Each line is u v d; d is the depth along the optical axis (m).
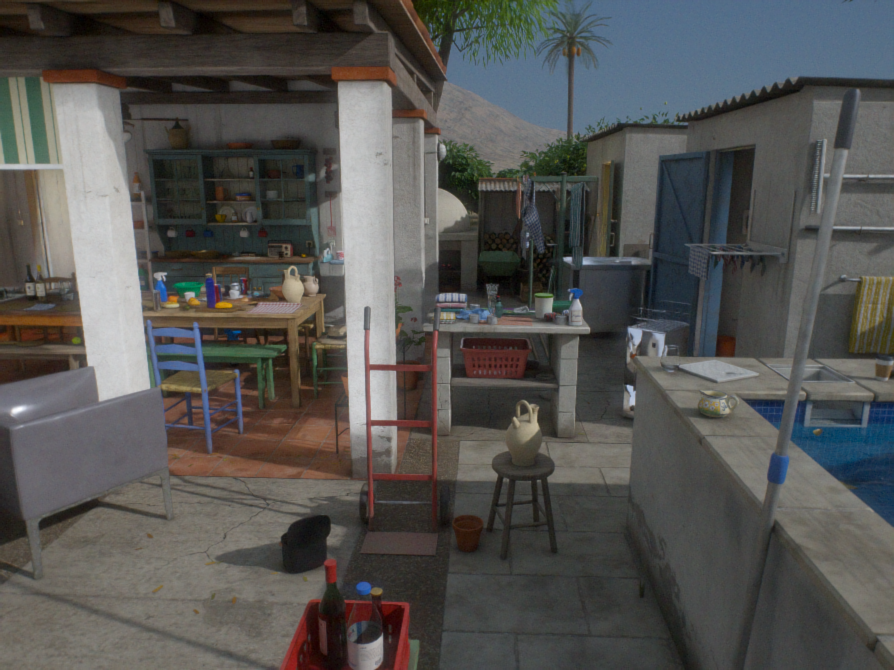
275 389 5.558
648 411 2.944
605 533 3.287
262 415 4.939
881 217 4.015
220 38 3.401
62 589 2.817
